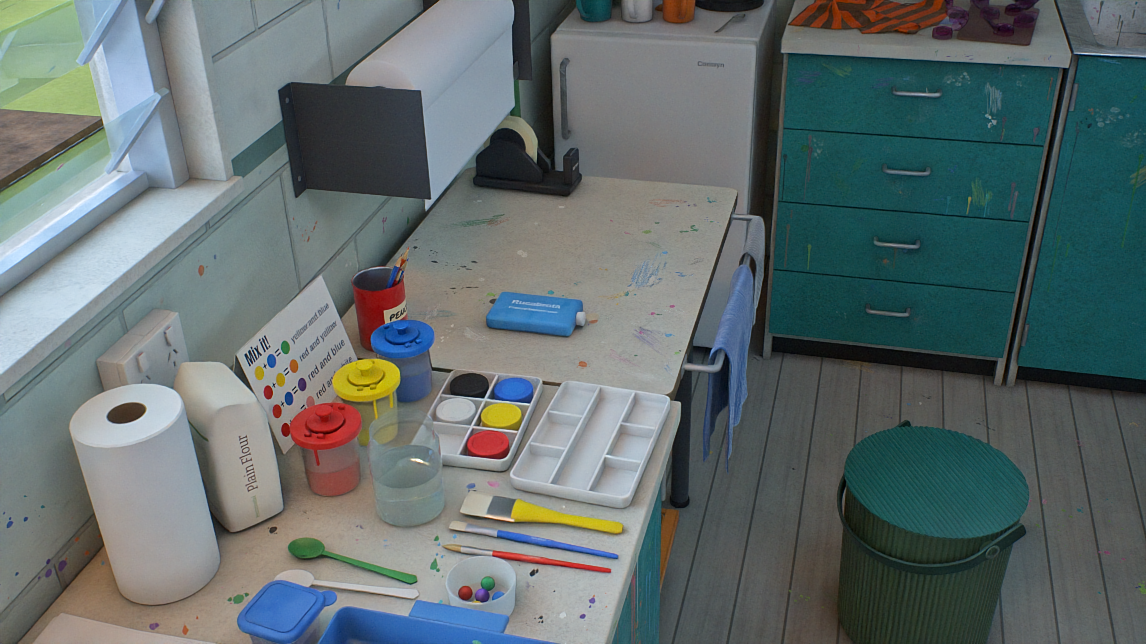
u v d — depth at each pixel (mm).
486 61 1934
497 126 2035
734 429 2774
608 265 1978
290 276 1721
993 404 2832
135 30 1384
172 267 1421
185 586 1255
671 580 2342
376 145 1666
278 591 1187
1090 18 2860
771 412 2829
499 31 1967
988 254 2714
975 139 2587
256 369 1447
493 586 1248
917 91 2566
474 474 1434
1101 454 2652
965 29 2573
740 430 2770
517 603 1242
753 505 2533
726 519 2496
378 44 1935
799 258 2844
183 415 1200
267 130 1609
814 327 2930
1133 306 2687
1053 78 2479
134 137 1438
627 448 1466
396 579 1276
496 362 1726
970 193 2652
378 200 2004
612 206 2178
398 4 1997
